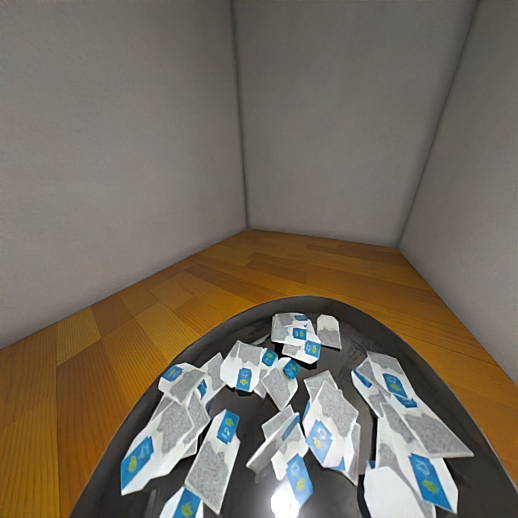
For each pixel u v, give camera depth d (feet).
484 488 0.323
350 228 2.205
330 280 1.349
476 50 0.973
